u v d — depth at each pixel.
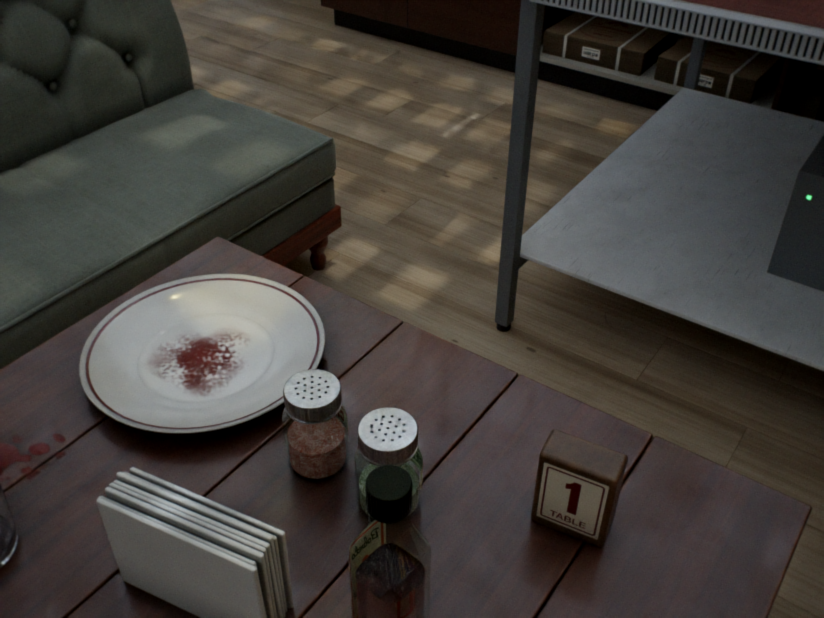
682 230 2.140
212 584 0.649
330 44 3.788
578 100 3.322
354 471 0.823
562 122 3.163
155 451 0.842
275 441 0.854
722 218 2.187
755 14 1.427
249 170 1.994
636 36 3.301
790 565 1.616
